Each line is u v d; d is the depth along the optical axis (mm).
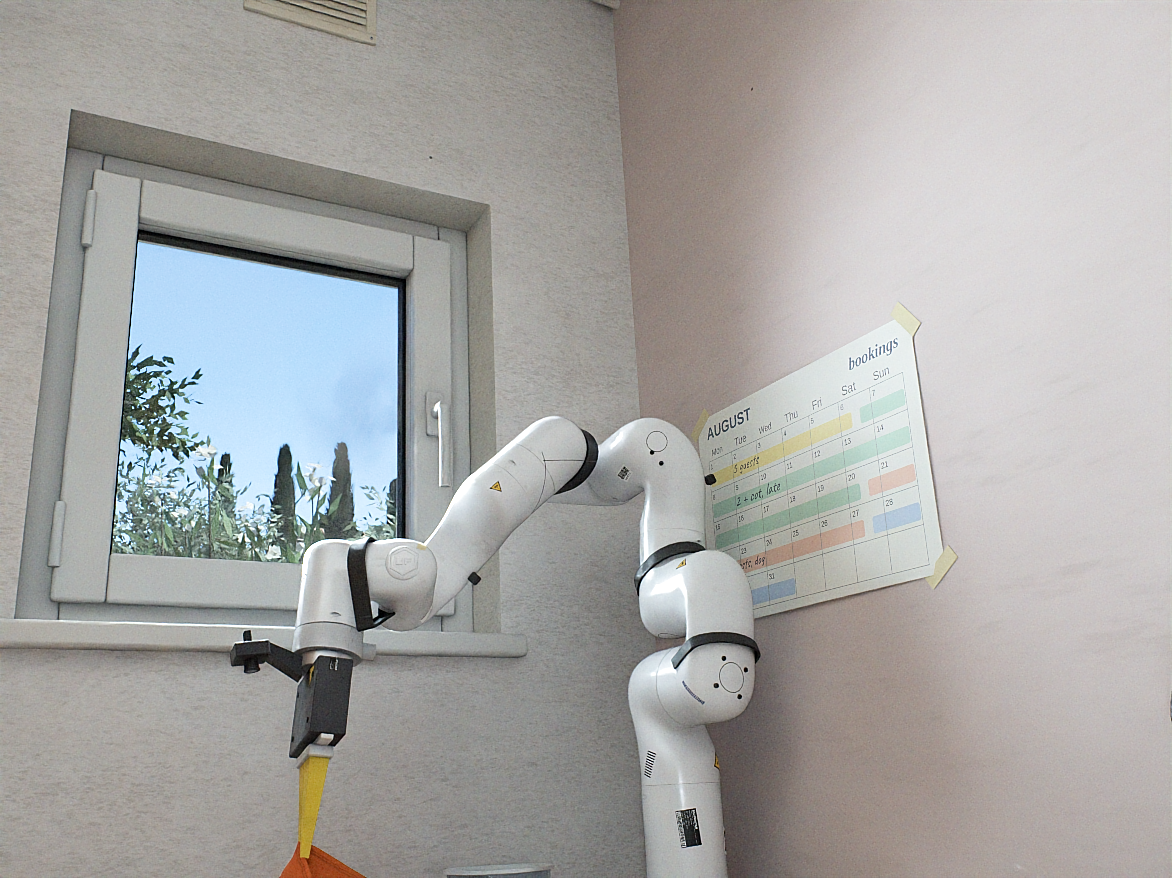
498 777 1448
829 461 1330
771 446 1434
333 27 1664
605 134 1878
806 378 1387
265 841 1289
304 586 1225
